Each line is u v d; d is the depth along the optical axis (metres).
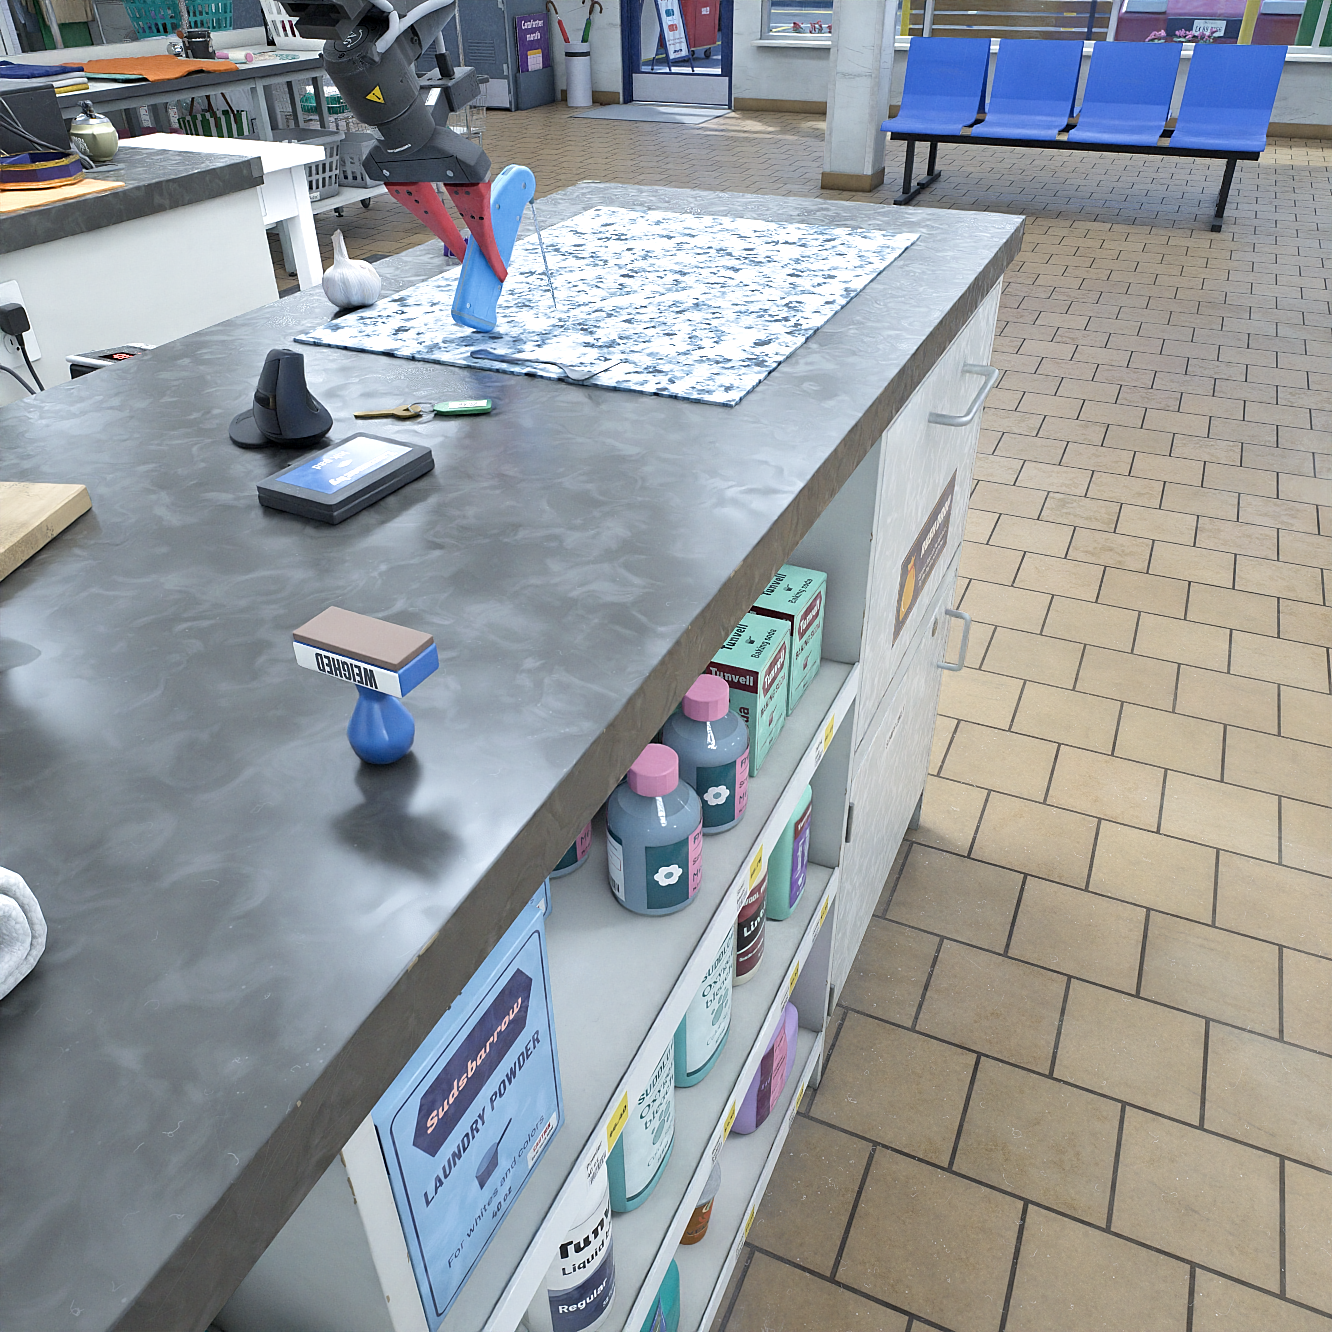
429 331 1.065
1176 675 2.449
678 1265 1.261
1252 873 1.941
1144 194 6.694
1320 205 6.388
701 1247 1.278
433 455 0.824
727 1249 1.276
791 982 1.222
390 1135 0.527
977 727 2.300
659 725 0.612
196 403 0.919
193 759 0.525
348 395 0.931
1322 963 1.773
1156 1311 1.333
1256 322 4.566
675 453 0.822
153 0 5.543
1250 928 1.836
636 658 0.593
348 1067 0.396
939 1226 1.423
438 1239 0.601
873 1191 1.463
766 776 1.032
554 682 0.575
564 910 0.894
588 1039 0.790
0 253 1.532
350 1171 0.445
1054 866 1.960
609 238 1.372
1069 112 6.215
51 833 0.483
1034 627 2.622
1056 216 6.226
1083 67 8.654
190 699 0.566
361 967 0.419
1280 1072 1.607
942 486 1.427
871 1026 1.681
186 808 0.496
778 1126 1.405
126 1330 0.318
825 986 1.469
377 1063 0.414
